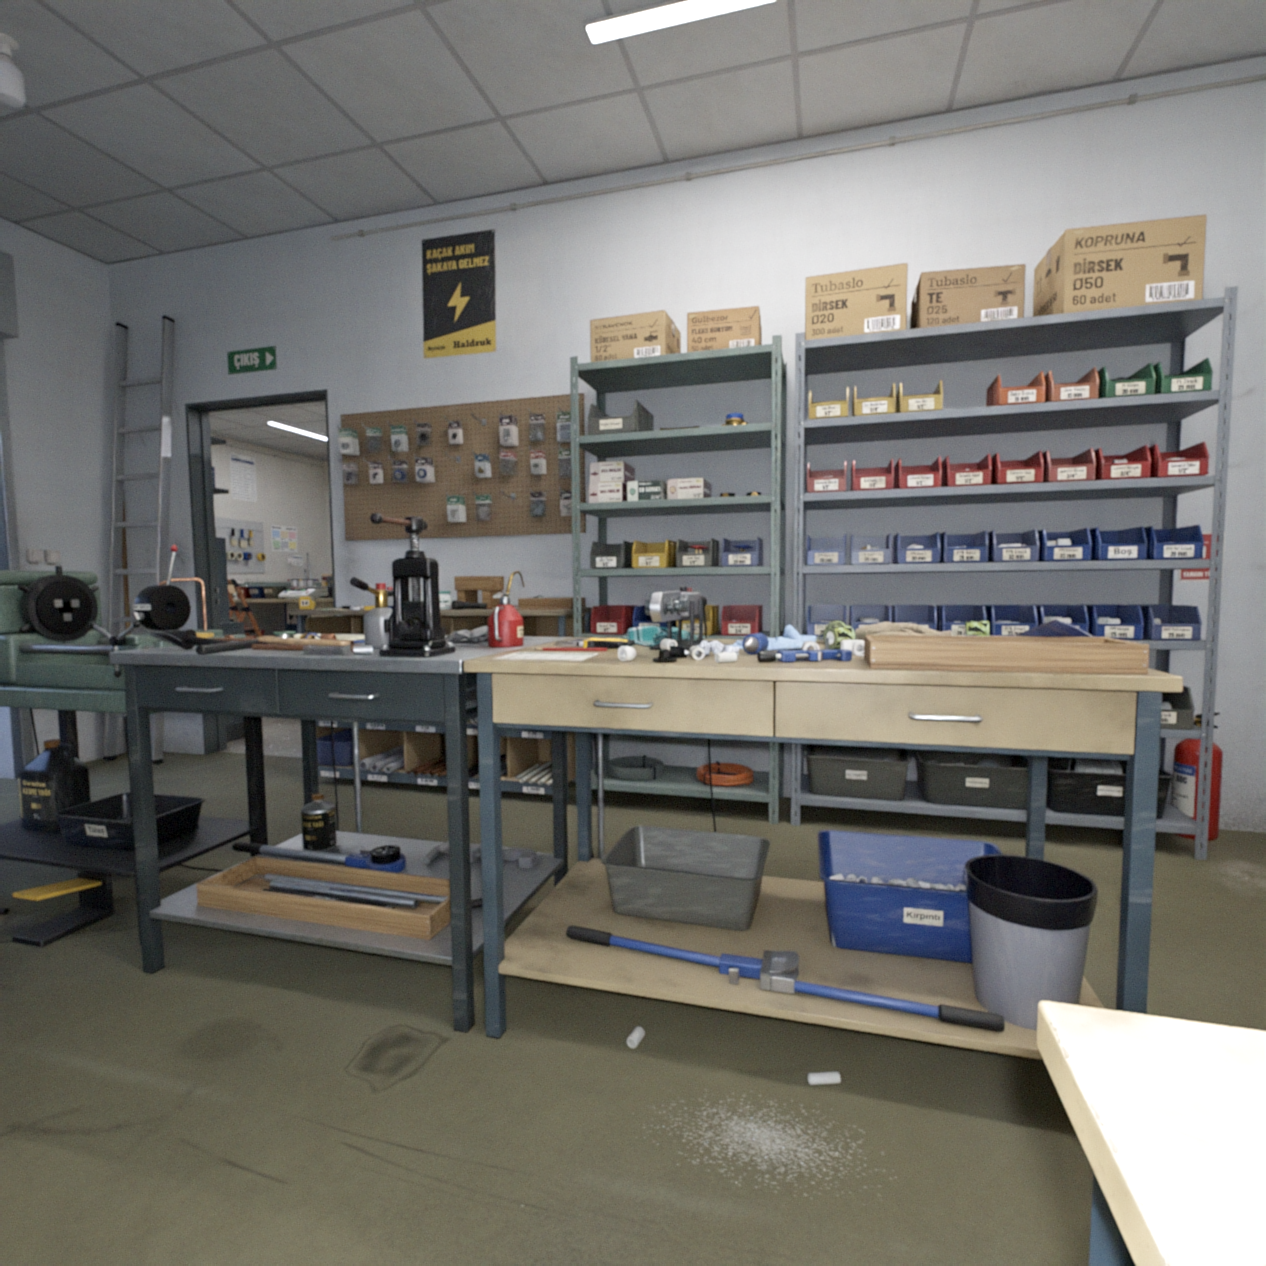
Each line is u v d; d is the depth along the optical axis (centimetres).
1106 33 250.1
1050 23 245.4
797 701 132.0
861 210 303.1
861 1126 129.7
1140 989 119.6
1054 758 293.4
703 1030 158.1
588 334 340.9
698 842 197.0
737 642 177.3
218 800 333.7
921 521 305.8
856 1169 120.2
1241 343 269.6
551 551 354.7
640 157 320.2
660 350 296.9
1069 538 277.6
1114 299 248.9
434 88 274.7
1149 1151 25.2
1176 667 283.4
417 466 362.8
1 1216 112.6
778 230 313.2
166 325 404.3
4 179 332.9
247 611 546.5
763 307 317.4
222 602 454.8
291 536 1010.4
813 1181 117.8
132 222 372.8
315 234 378.9
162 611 210.7
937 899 152.5
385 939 166.4
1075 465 255.0
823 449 314.8
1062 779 265.6
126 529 431.3
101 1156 124.4
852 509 313.3
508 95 278.9
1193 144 269.1
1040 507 292.6
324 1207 113.7
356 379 378.6
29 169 325.0
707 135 304.8
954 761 304.1
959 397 298.0
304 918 175.7
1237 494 273.5
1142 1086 28.4
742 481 325.8
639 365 297.2
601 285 337.3
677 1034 156.7
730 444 311.5
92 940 201.2
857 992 138.5
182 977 181.6
